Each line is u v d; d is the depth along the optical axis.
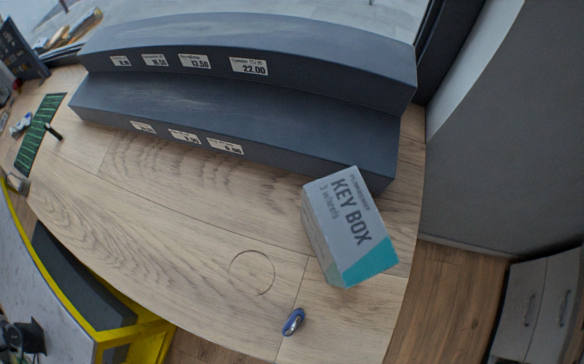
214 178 0.386
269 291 0.326
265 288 0.328
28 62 0.457
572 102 0.136
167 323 0.629
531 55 0.143
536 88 0.174
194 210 0.369
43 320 0.285
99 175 0.396
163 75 0.383
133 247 0.348
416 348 0.790
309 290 0.325
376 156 0.315
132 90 0.377
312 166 0.344
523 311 0.564
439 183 0.506
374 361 0.280
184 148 0.407
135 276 0.331
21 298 0.293
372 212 0.219
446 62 0.308
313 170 0.356
